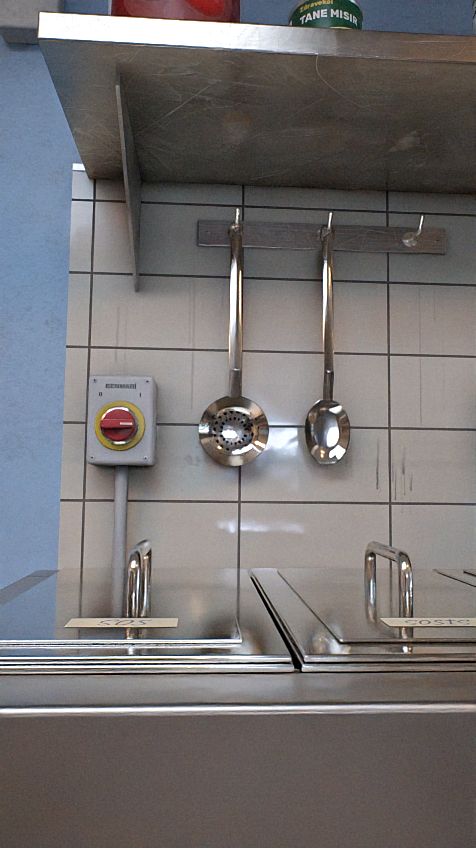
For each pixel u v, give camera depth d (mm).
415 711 262
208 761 255
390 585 508
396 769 260
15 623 355
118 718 254
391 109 705
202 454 850
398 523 859
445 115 716
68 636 327
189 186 882
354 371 874
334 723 260
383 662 308
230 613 390
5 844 247
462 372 884
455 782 261
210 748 256
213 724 256
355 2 699
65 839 249
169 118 728
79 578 526
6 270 860
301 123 735
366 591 477
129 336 858
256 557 842
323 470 858
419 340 884
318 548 848
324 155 805
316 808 256
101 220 870
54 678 290
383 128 743
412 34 626
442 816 259
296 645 328
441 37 628
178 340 862
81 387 847
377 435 868
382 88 668
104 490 837
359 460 863
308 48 618
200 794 254
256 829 254
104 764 252
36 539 831
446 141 769
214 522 843
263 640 332
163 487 843
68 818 250
